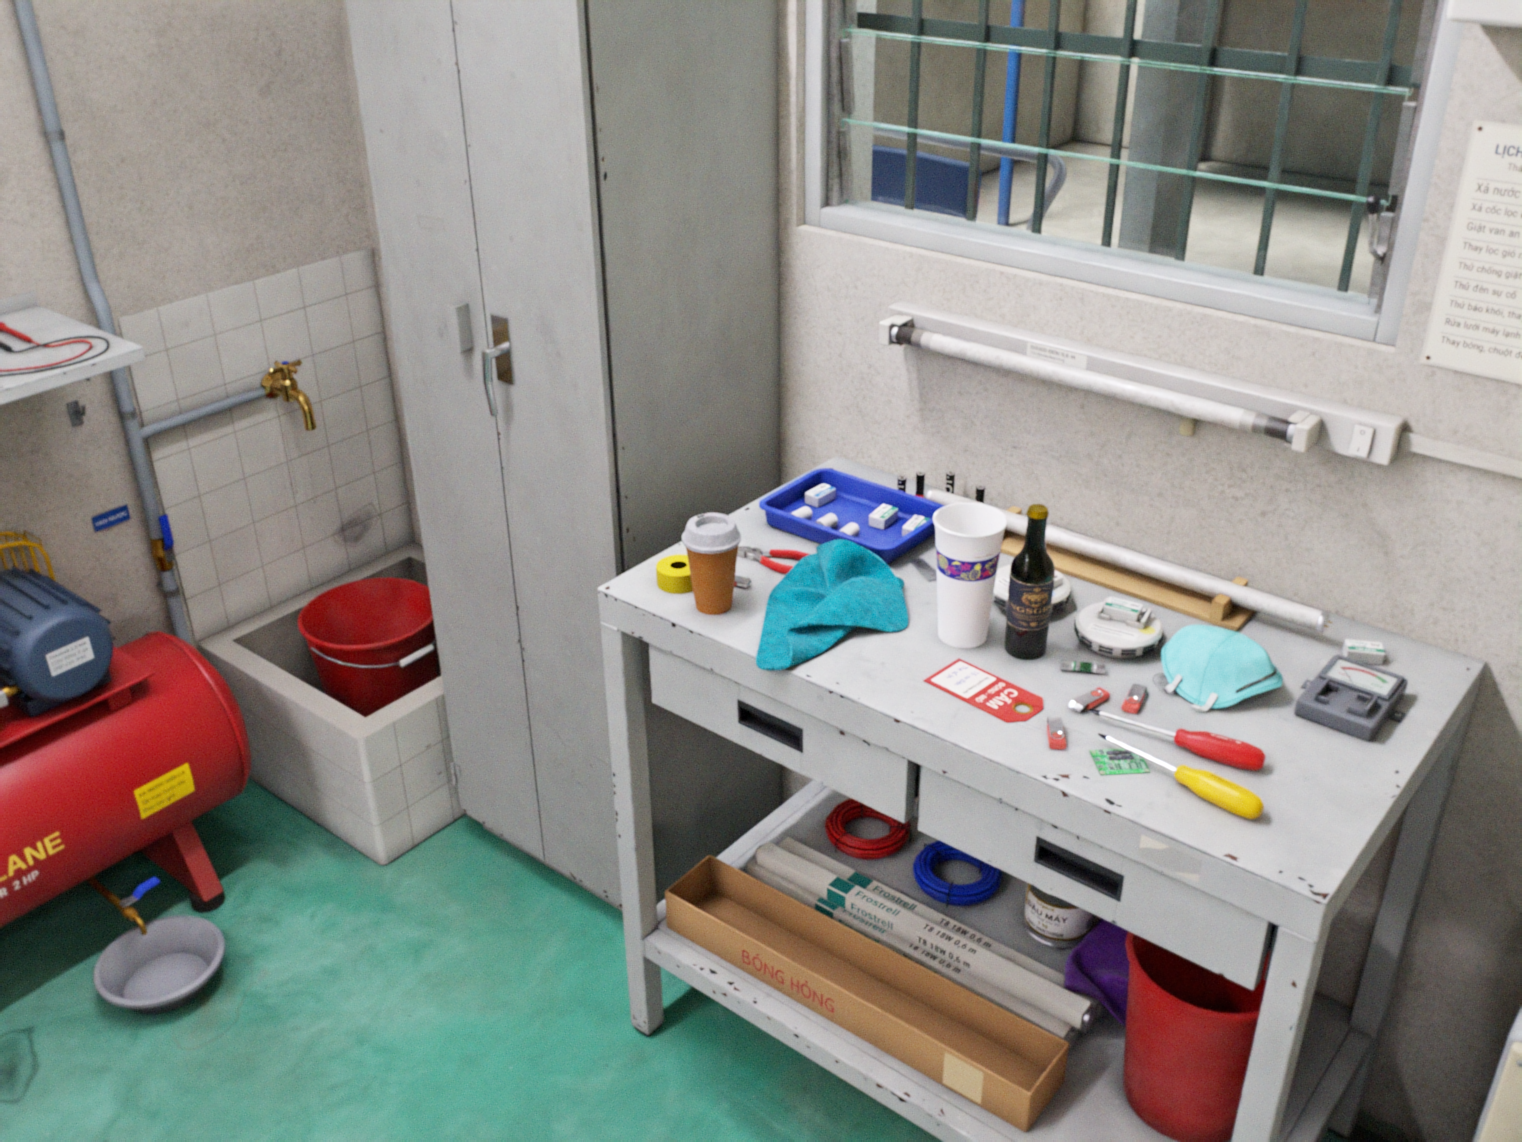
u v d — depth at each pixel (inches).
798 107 82.57
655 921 87.58
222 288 104.91
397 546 125.27
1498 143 59.85
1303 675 67.86
